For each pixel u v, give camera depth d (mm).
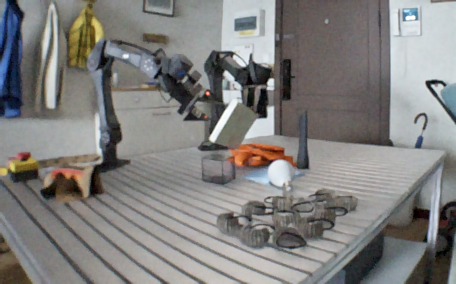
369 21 2656
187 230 647
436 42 2379
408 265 1297
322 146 1659
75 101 2146
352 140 2694
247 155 1257
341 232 683
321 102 2853
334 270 598
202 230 655
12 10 1644
